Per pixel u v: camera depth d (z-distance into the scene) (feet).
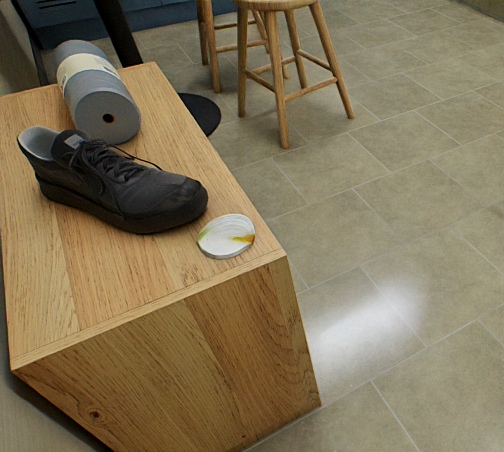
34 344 1.596
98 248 1.926
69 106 2.287
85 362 1.676
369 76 6.387
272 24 4.405
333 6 8.416
